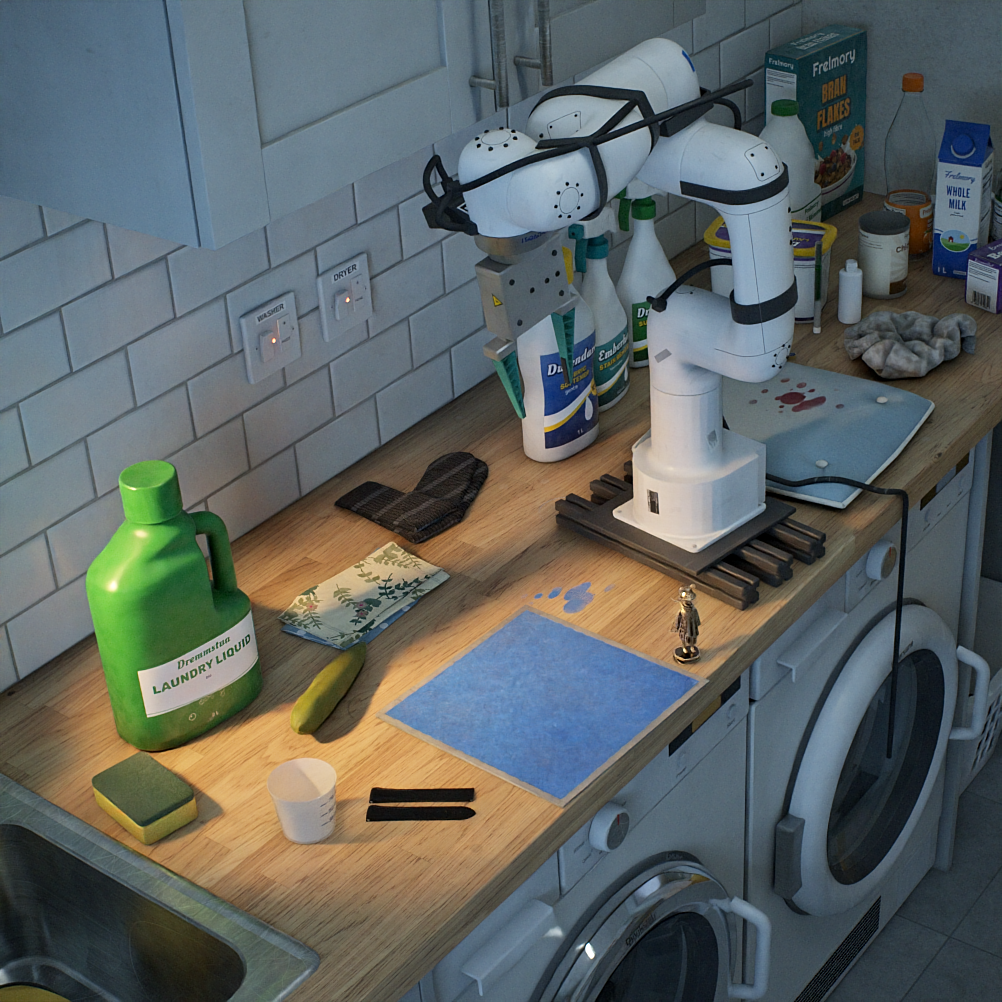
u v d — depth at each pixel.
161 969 1.699
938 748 2.624
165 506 1.754
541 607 2.033
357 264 2.212
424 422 2.422
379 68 1.685
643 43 1.809
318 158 1.642
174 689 1.819
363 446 2.339
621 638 1.973
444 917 1.619
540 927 1.820
